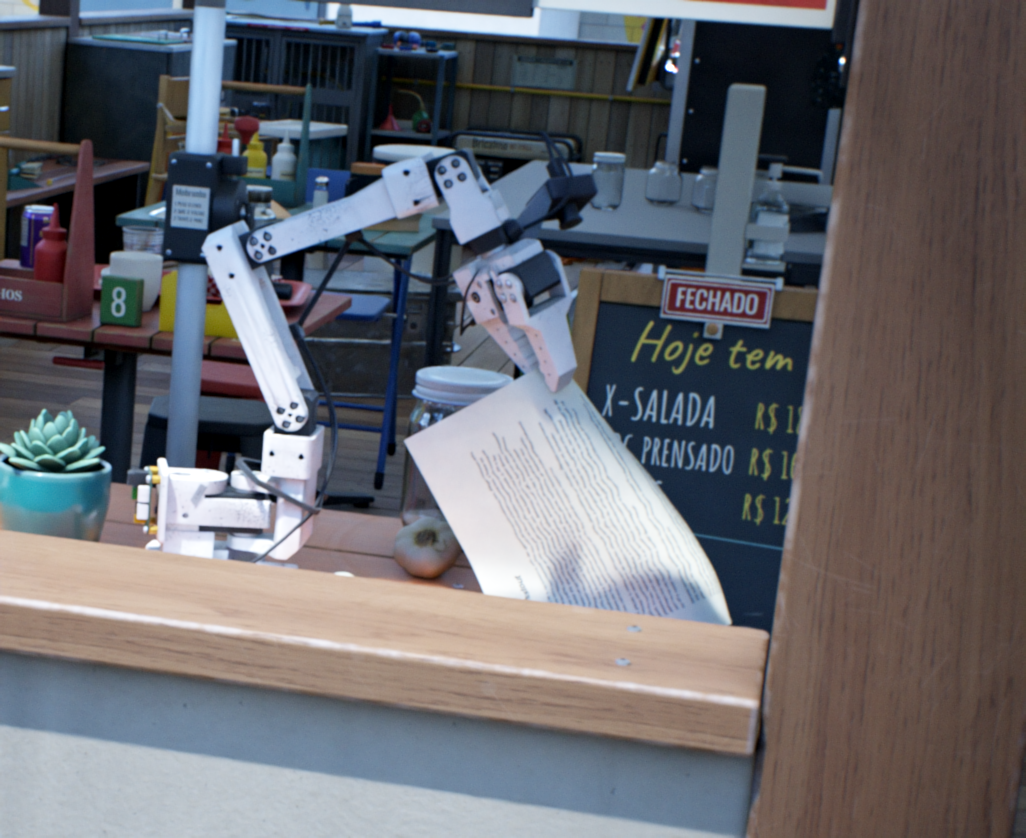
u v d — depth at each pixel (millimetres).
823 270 1284
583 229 5403
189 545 1678
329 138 11825
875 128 1259
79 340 4009
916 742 1328
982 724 1317
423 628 1429
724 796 1372
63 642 1428
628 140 11831
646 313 4035
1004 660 1306
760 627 3972
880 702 1328
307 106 5990
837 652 1327
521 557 1659
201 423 4809
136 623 1414
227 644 1403
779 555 3971
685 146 7398
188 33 10474
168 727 1446
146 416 7098
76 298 4069
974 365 1274
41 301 4043
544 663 1376
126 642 1418
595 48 11751
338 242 5468
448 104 11927
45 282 4034
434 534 1734
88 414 7066
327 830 1436
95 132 10085
